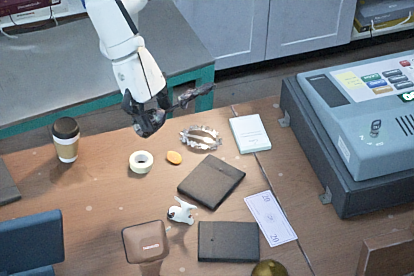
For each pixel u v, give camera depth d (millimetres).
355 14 4067
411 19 4087
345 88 2424
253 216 2336
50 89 2736
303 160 2461
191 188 2370
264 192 2385
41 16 3482
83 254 2248
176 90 3947
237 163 2448
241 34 3806
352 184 2279
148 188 2386
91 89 2740
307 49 3966
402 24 4094
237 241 2267
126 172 2418
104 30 2167
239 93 3946
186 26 2932
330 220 2335
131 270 2221
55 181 2392
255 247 2257
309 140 2419
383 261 2167
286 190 2394
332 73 2486
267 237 2294
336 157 2335
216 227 2292
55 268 2219
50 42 2868
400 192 2332
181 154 2463
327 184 2365
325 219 2336
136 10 2217
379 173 2288
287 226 2318
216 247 2253
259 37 3835
